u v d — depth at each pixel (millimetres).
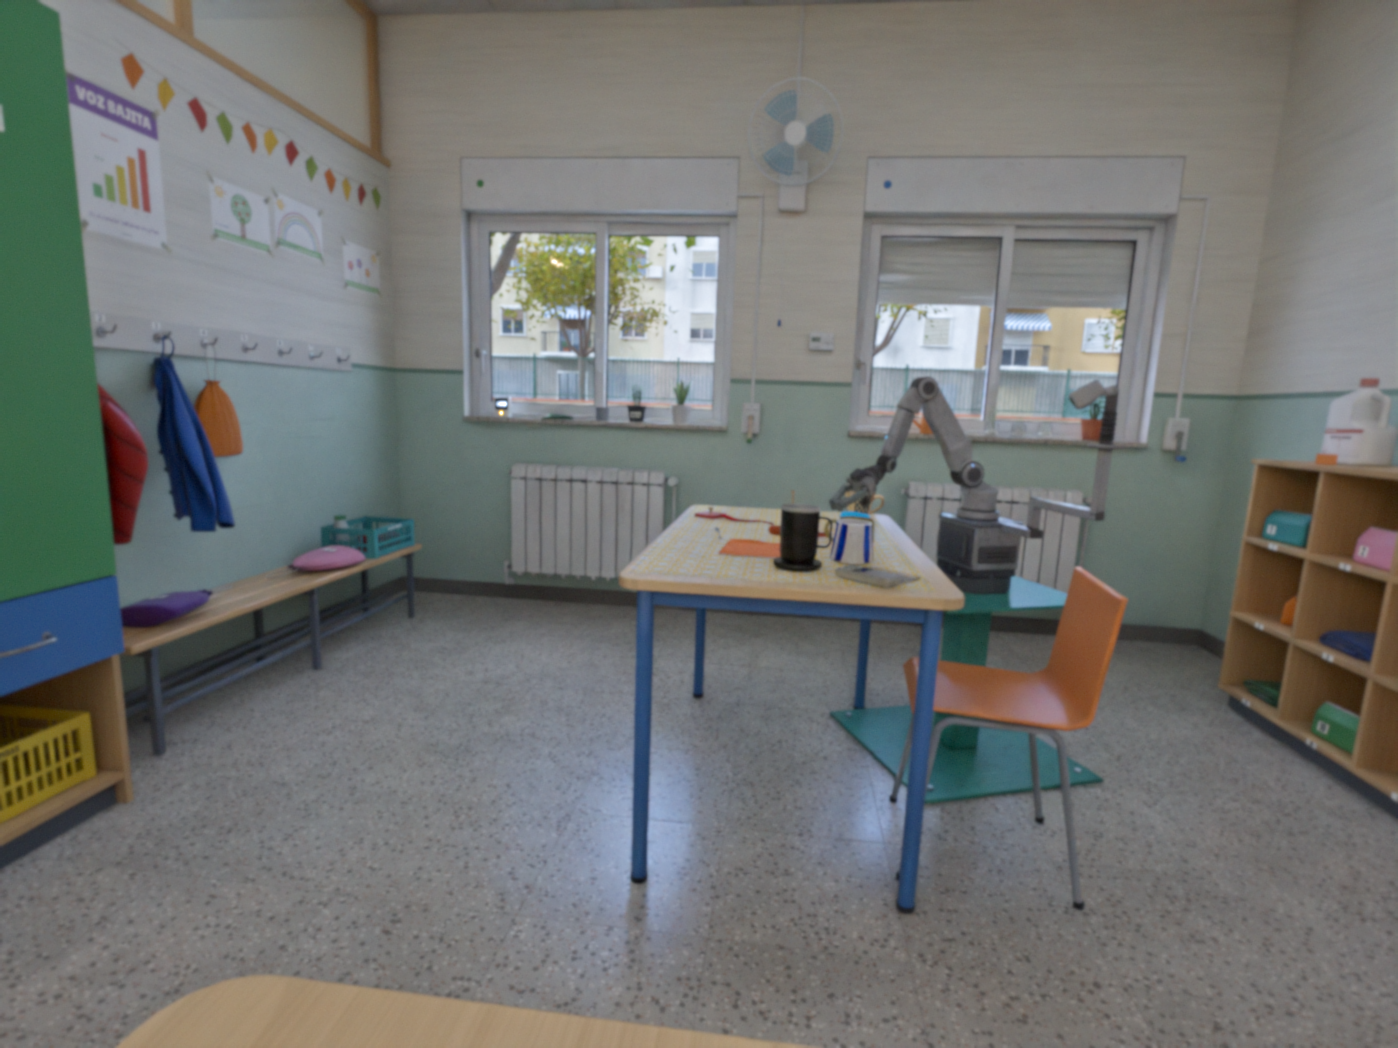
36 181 1536
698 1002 1304
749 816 1909
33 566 1574
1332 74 2877
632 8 3428
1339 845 1877
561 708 2543
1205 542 3493
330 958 1374
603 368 3803
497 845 1744
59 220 1588
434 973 1347
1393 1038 1282
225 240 2649
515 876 1632
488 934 1451
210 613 2306
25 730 1814
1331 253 2827
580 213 3663
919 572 1621
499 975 1348
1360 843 1890
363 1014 407
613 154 3526
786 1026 1260
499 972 1355
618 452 3763
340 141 3274
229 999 413
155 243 2362
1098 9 3186
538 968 1369
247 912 1487
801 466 3663
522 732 2347
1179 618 3565
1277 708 2538
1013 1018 1295
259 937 1420
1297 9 3099
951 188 3376
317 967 1351
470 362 3861
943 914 1559
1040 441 3474
